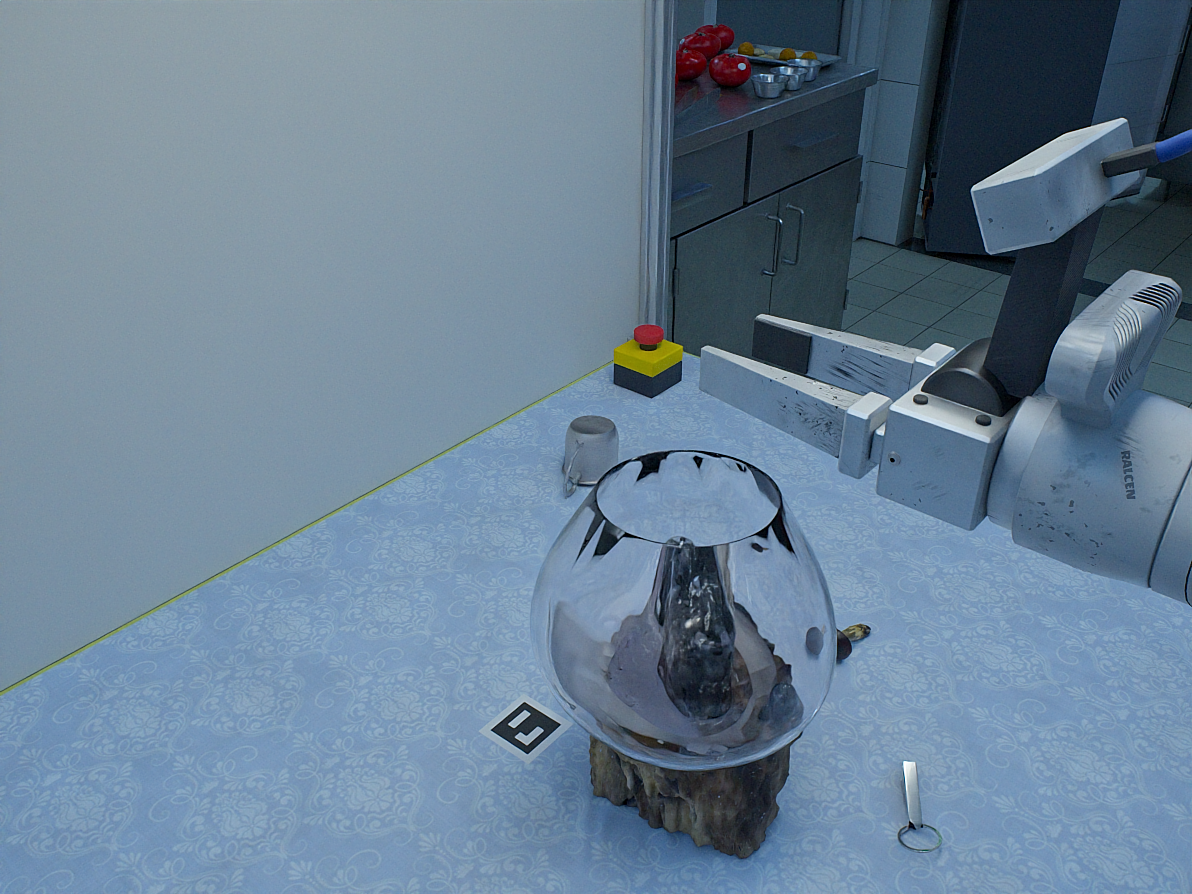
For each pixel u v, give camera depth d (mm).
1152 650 995
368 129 1061
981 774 870
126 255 913
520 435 1342
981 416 421
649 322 1525
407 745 902
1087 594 1065
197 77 907
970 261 3971
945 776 869
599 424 1237
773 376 478
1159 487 383
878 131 3963
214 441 1046
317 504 1179
